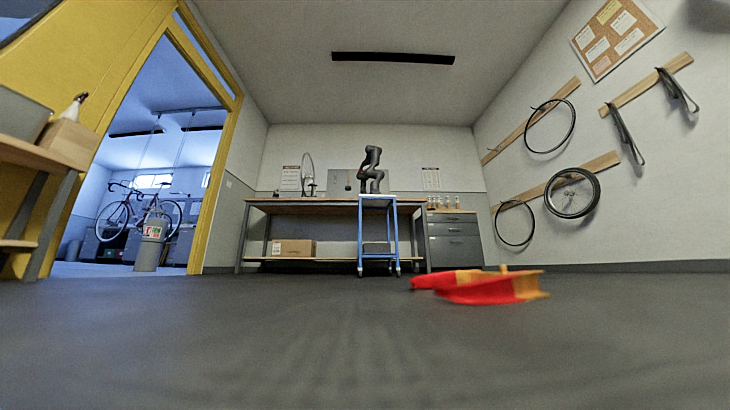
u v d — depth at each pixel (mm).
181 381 151
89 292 491
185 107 2921
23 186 640
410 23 1746
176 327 286
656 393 113
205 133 3588
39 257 565
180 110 2928
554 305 425
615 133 1232
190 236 3707
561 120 1659
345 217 2673
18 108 516
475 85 2408
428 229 2173
